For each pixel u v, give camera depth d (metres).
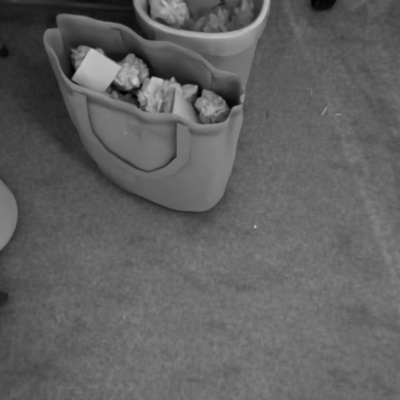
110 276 1.316
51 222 1.367
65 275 1.319
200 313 1.283
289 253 1.333
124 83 1.064
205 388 1.225
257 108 1.478
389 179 1.400
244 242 1.343
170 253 1.335
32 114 1.476
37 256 1.336
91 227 1.361
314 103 1.481
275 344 1.257
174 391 1.224
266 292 1.299
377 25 1.565
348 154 1.426
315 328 1.269
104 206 1.381
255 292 1.299
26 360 1.252
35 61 1.534
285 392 1.222
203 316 1.280
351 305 1.288
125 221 1.366
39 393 1.227
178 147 1.028
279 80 1.508
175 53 1.019
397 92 1.489
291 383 1.228
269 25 1.572
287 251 1.334
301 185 1.396
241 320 1.276
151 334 1.267
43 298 1.300
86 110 1.020
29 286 1.310
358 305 1.288
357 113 1.469
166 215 1.370
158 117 0.967
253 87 1.501
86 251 1.339
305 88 1.498
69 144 1.444
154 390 1.225
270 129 1.455
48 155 1.432
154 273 1.318
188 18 1.112
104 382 1.232
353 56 1.531
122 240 1.348
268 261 1.326
